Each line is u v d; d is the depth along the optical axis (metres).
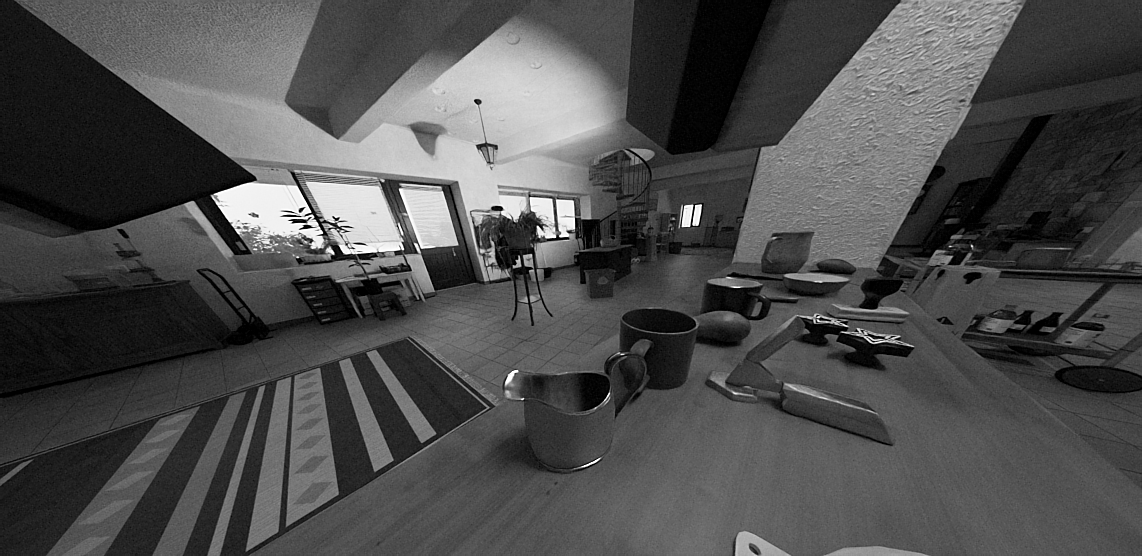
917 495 0.145
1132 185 2.659
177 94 2.021
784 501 0.146
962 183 5.256
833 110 0.698
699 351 0.323
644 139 4.069
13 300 1.620
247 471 0.997
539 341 2.040
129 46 1.637
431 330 2.437
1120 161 2.832
